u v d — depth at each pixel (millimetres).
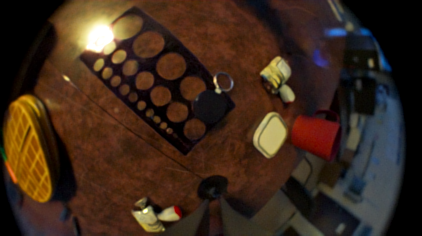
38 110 60
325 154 156
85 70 88
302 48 163
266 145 198
